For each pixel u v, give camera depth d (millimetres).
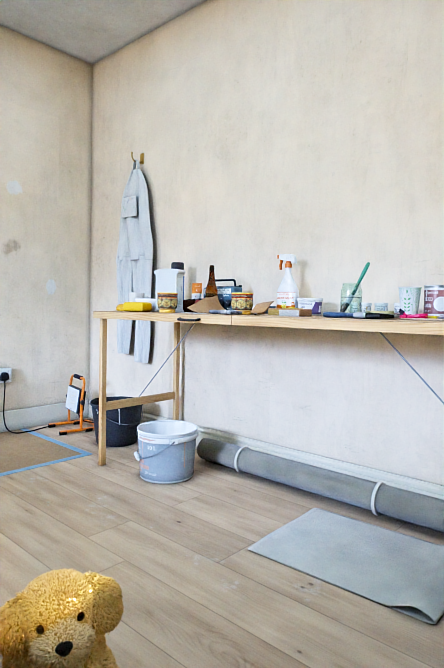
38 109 3126
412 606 1261
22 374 3111
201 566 1495
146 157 3025
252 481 2238
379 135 2022
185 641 1156
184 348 2818
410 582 1405
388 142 1996
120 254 3055
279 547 1604
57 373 3291
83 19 2861
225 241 2598
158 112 2945
